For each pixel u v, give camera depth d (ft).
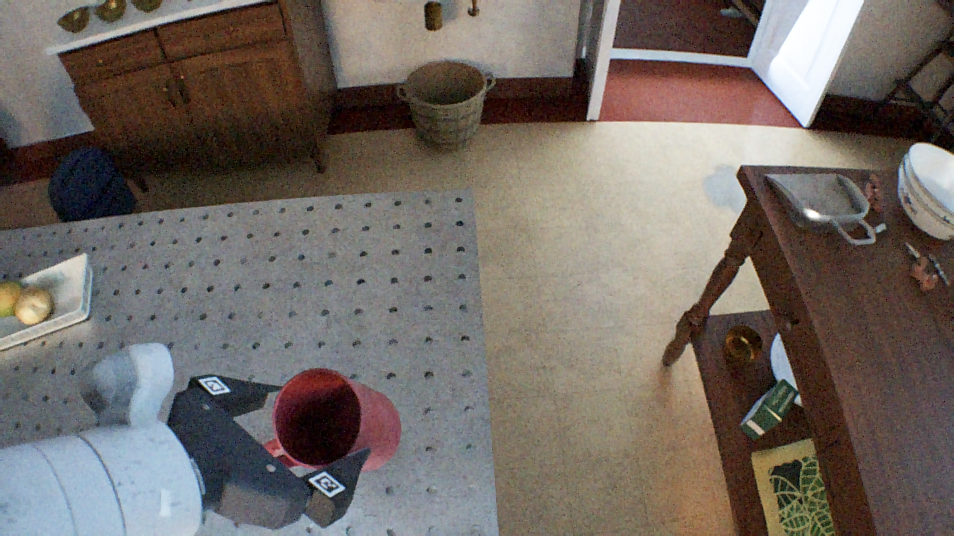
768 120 7.311
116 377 0.748
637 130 7.001
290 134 5.763
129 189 5.858
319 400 1.513
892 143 7.266
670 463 4.408
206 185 6.389
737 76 7.988
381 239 2.692
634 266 5.667
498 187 6.323
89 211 5.249
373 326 2.399
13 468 0.501
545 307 5.365
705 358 4.160
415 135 6.873
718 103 7.479
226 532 1.815
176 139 5.555
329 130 6.959
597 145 6.793
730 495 3.495
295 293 2.497
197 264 2.594
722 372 4.081
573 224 6.000
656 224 6.019
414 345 2.346
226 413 1.045
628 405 4.748
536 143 6.792
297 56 4.966
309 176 6.442
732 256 3.507
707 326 4.336
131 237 2.706
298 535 1.838
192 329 2.365
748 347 4.199
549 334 5.186
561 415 4.700
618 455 4.470
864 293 2.504
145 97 4.970
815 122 7.390
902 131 7.514
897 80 6.683
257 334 2.362
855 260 2.640
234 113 5.397
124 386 0.740
